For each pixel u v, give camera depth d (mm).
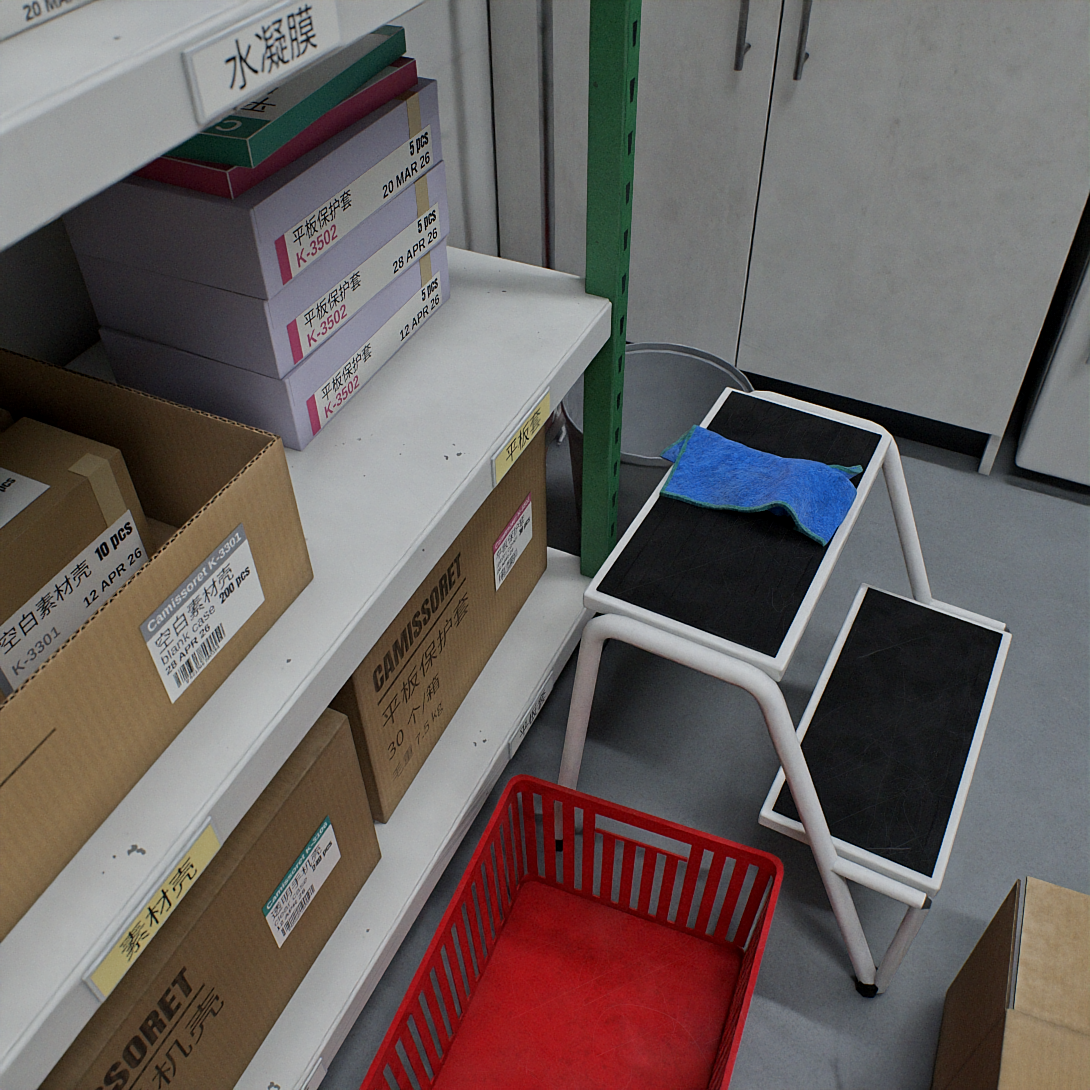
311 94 784
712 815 1269
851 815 1020
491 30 1575
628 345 1473
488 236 1792
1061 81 1285
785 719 893
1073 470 1630
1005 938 907
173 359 886
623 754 1334
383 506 845
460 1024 1084
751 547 979
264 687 713
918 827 1009
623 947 1147
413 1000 922
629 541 986
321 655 734
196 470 757
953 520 1645
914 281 1542
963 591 1534
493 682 1244
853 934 1046
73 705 580
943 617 1206
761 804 1279
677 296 1739
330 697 755
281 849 864
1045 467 1649
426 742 1147
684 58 1477
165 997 761
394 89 882
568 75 1569
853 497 996
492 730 1194
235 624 706
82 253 848
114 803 640
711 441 1063
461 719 1205
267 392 863
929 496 1686
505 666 1261
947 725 1095
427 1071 1055
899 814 1019
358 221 870
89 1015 590
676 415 1538
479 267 1120
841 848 998
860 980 1095
